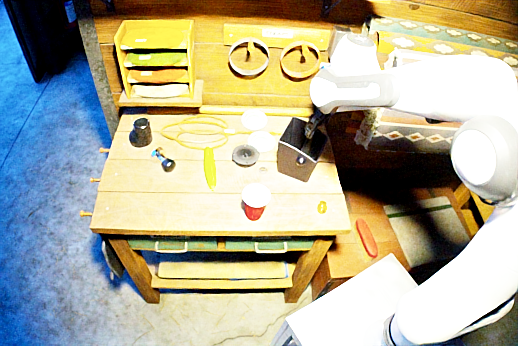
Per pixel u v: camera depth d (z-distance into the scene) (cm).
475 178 38.5
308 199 110.8
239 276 149.0
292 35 110.1
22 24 239.0
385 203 166.0
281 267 152.2
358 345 82.0
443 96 47.1
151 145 120.2
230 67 121.3
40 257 174.1
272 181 114.3
